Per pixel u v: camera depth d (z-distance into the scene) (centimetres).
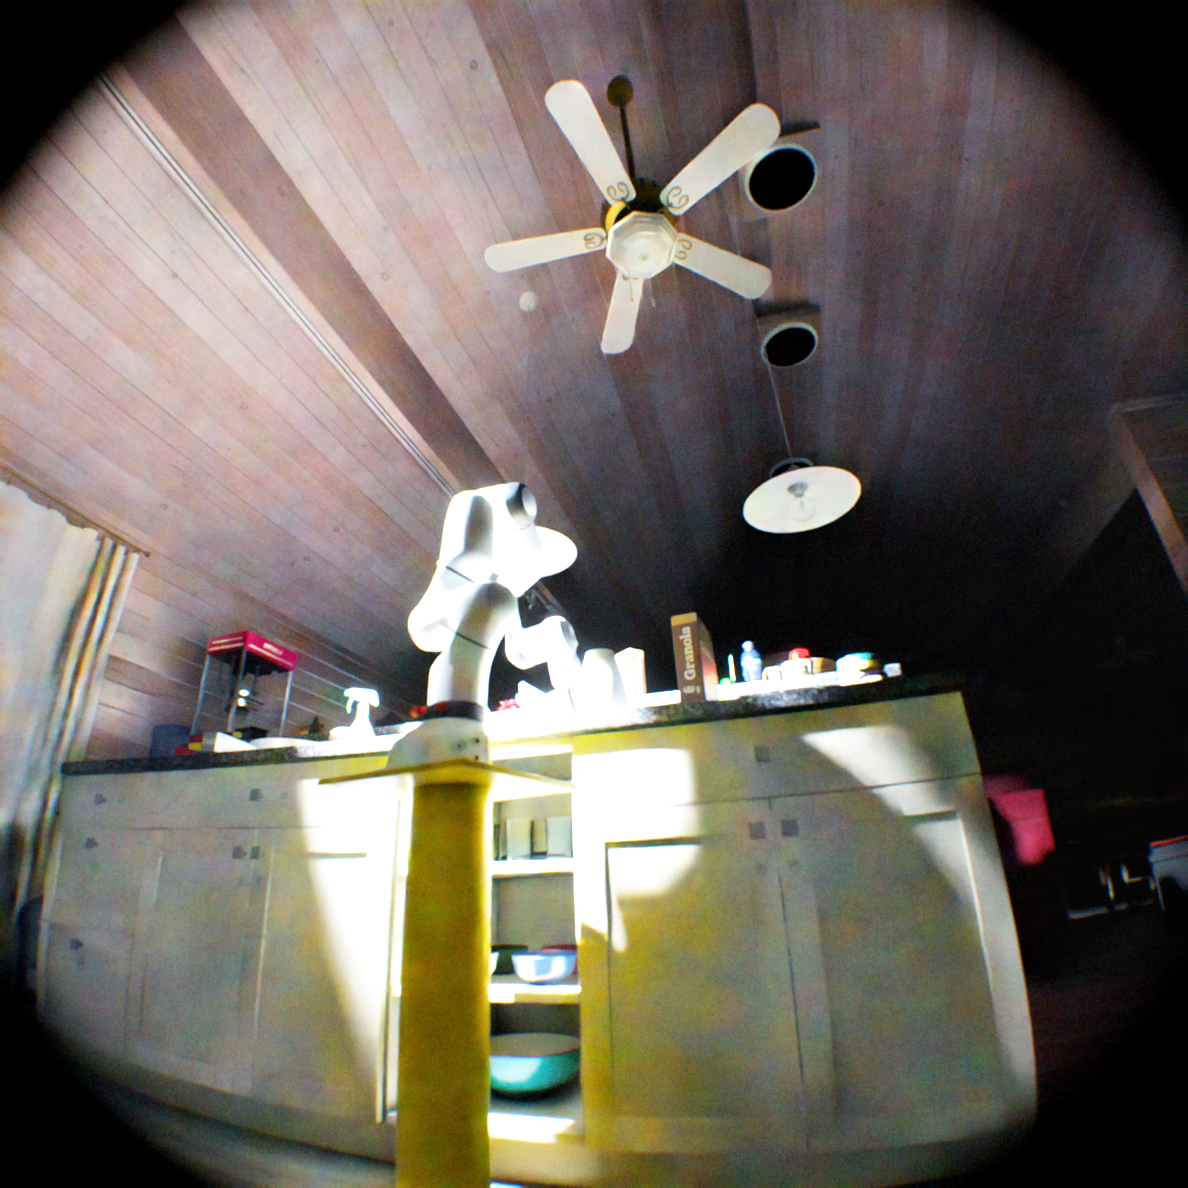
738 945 108.7
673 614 711.7
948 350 394.3
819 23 257.5
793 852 112.0
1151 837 588.7
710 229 351.6
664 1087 101.8
